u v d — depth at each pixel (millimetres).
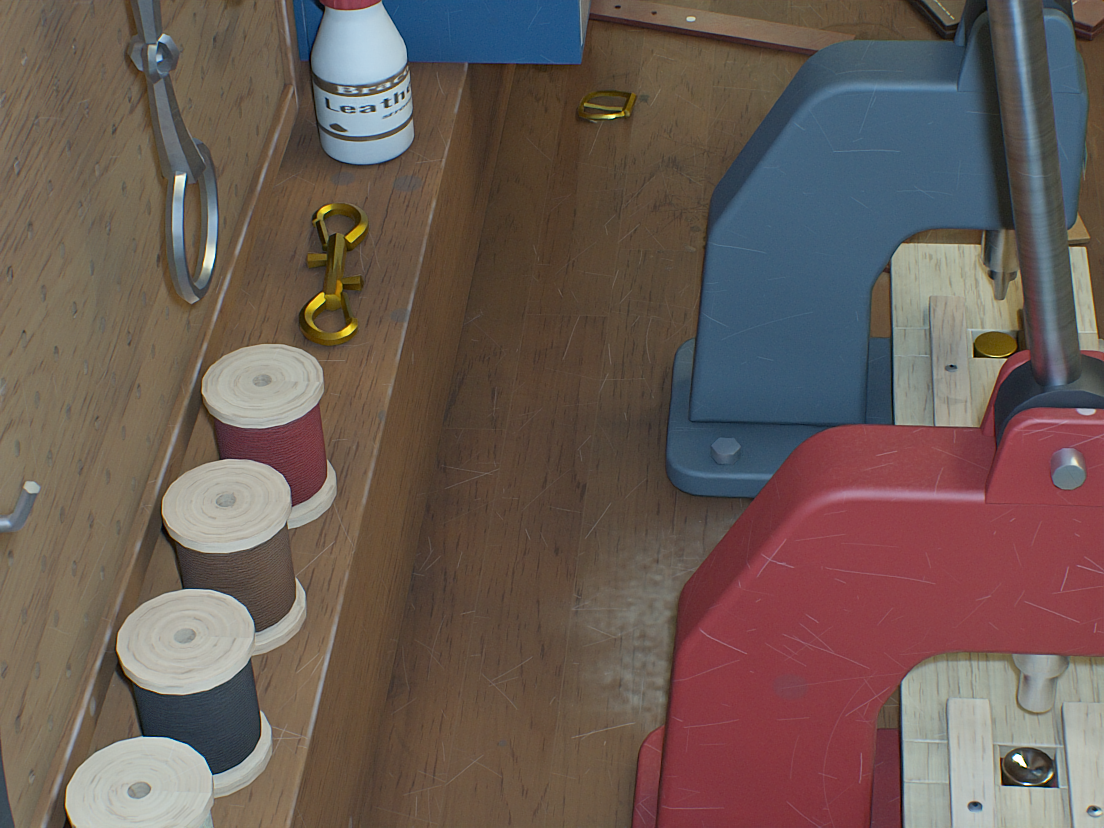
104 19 882
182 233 870
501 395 1268
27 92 797
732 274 1157
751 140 1149
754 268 1154
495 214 1400
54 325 833
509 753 1070
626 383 1272
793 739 950
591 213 1397
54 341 833
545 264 1359
